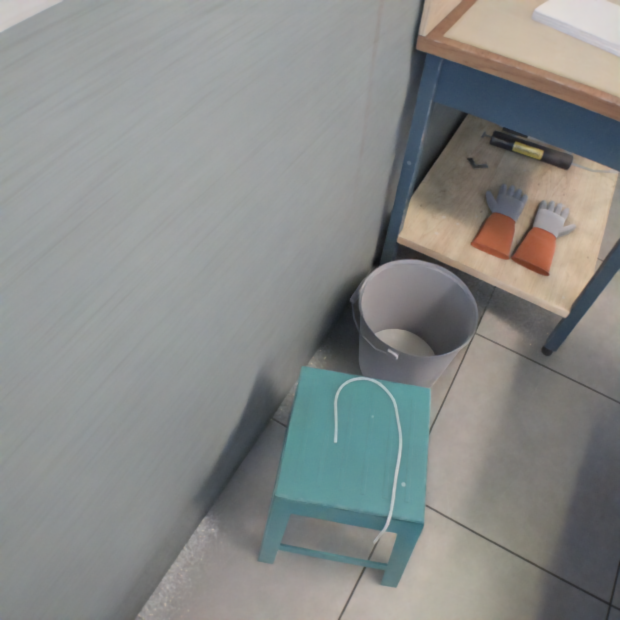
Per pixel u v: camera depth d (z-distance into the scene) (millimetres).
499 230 1601
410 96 1289
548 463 1407
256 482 1345
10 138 366
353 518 906
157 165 538
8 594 619
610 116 995
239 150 673
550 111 1093
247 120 657
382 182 1416
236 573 1209
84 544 757
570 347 1646
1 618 625
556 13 1153
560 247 1607
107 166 472
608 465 1408
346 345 1612
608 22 1150
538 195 1755
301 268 1117
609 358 1627
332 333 1637
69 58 380
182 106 530
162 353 728
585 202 1749
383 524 904
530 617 1170
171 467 944
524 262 1555
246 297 915
